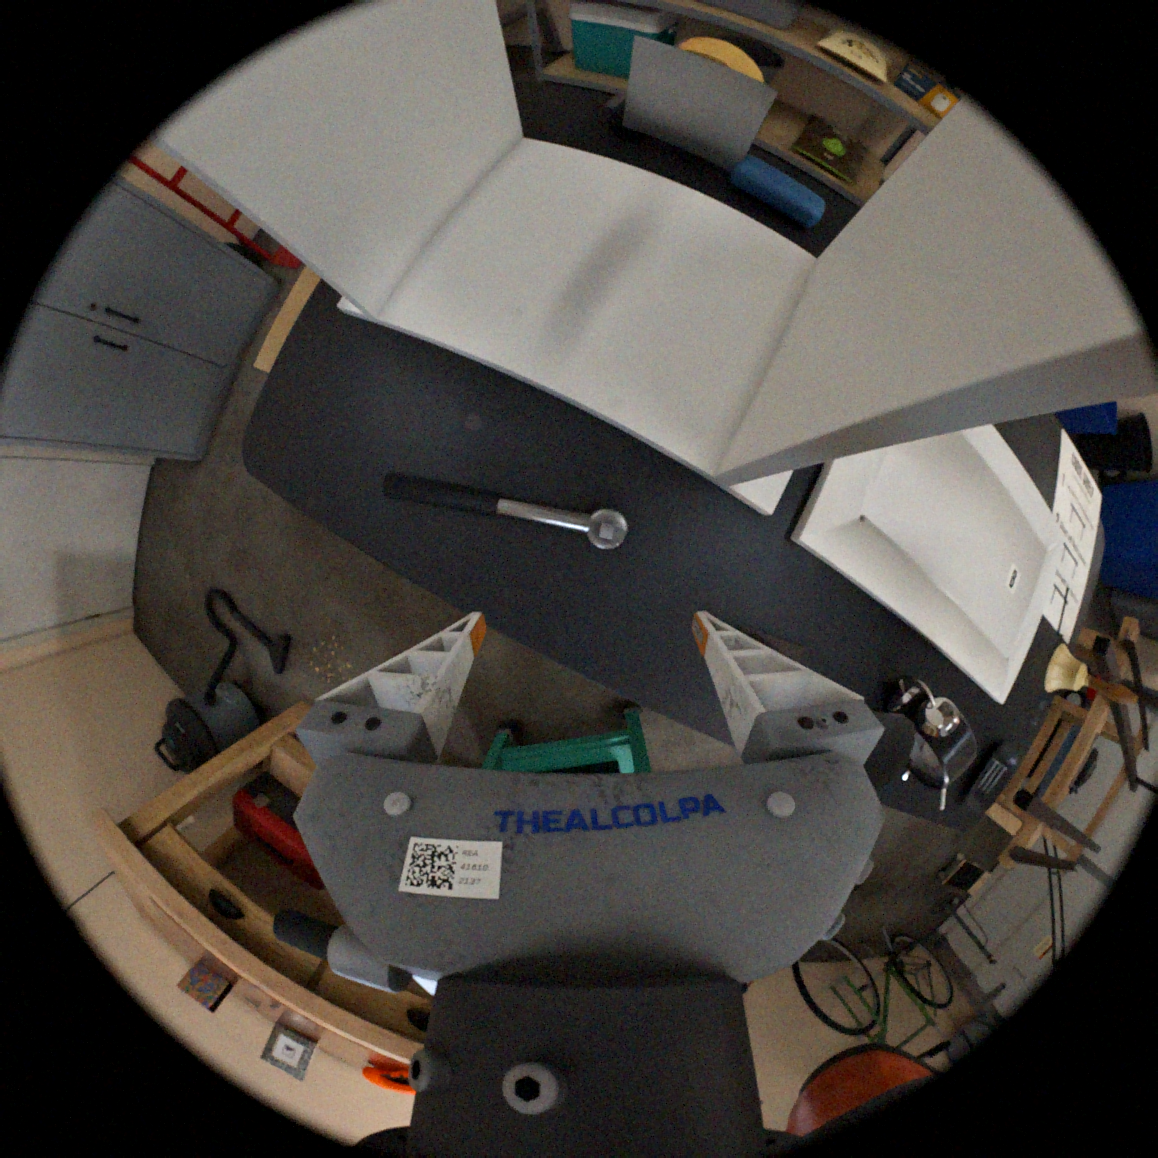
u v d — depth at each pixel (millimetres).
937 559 268
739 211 243
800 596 294
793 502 283
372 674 104
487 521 294
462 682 122
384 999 429
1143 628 707
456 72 112
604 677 309
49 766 388
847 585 291
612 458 284
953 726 214
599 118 226
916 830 1169
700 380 258
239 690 1077
